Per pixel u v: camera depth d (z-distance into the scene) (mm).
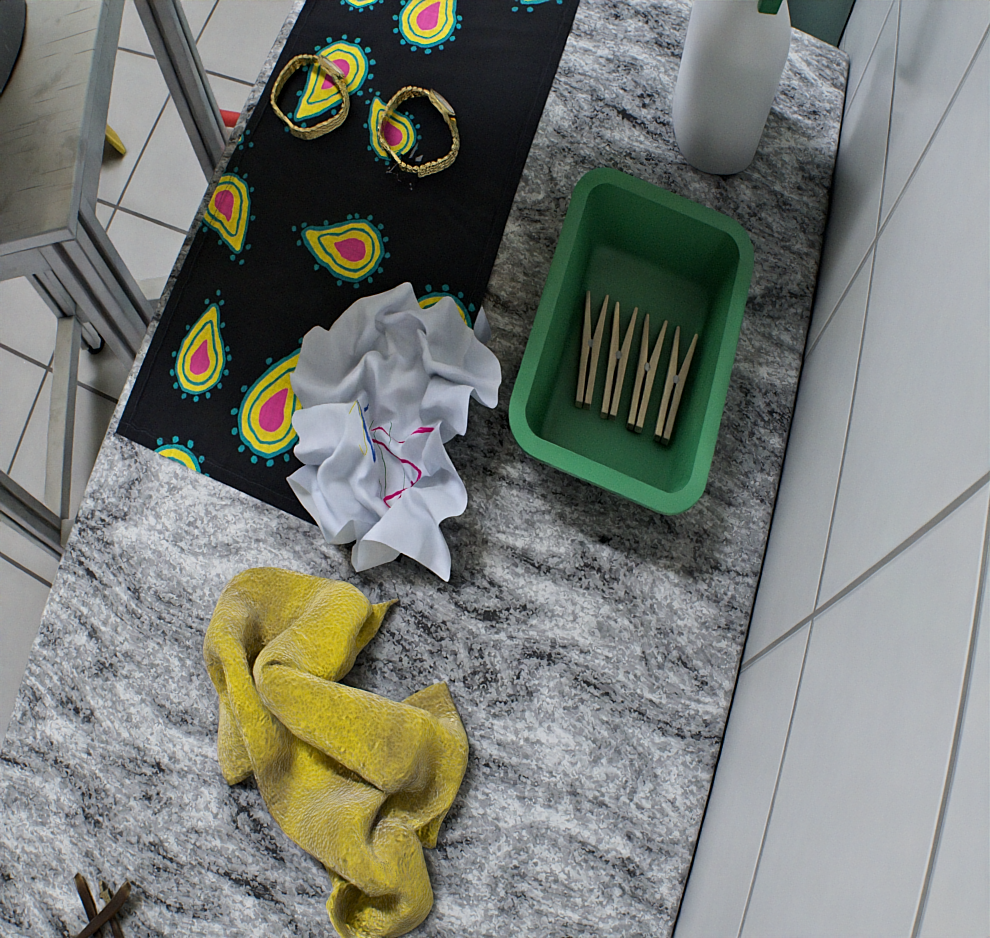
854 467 456
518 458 645
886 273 478
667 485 632
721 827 533
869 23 682
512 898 570
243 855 578
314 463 633
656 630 614
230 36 1783
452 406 605
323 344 645
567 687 605
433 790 576
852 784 334
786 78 729
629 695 603
